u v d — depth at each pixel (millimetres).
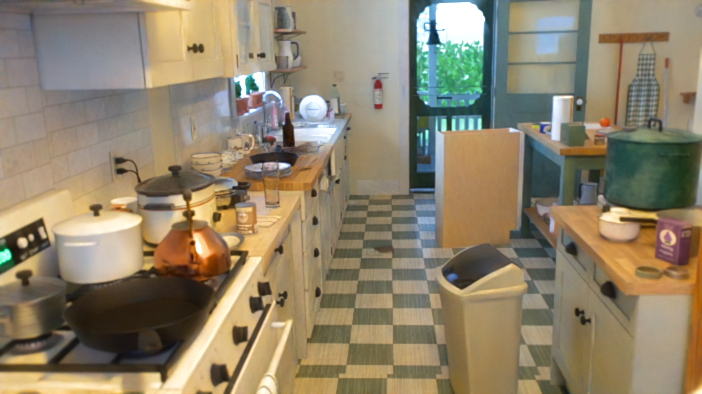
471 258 2662
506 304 2511
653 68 6144
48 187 1853
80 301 1373
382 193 6636
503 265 2510
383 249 4840
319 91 6439
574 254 2448
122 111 2366
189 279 1472
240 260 1771
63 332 1439
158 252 1630
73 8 1739
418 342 3310
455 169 4705
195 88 3249
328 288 4084
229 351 1486
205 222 1677
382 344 3298
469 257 2679
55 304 1340
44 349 1353
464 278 2544
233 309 1565
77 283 1743
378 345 3288
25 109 1742
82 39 1780
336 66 6370
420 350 3223
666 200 2279
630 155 2302
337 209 4834
